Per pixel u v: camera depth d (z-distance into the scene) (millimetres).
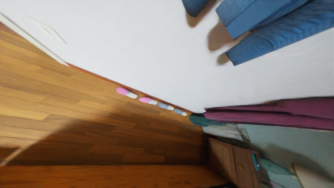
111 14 209
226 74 306
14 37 540
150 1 167
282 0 60
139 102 834
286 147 692
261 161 667
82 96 611
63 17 252
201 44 224
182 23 189
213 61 266
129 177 459
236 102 512
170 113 993
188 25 190
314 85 256
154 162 699
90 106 614
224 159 750
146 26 215
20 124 432
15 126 422
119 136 638
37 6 239
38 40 410
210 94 498
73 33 305
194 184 544
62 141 484
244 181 586
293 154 649
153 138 772
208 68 301
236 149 725
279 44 107
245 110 519
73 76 628
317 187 448
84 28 271
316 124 296
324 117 262
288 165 638
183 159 854
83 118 569
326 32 147
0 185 279
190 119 1079
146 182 456
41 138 450
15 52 517
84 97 615
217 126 1004
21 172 337
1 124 404
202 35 202
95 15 221
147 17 195
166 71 385
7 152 386
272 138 781
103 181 394
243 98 443
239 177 615
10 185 286
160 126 857
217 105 651
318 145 593
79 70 663
